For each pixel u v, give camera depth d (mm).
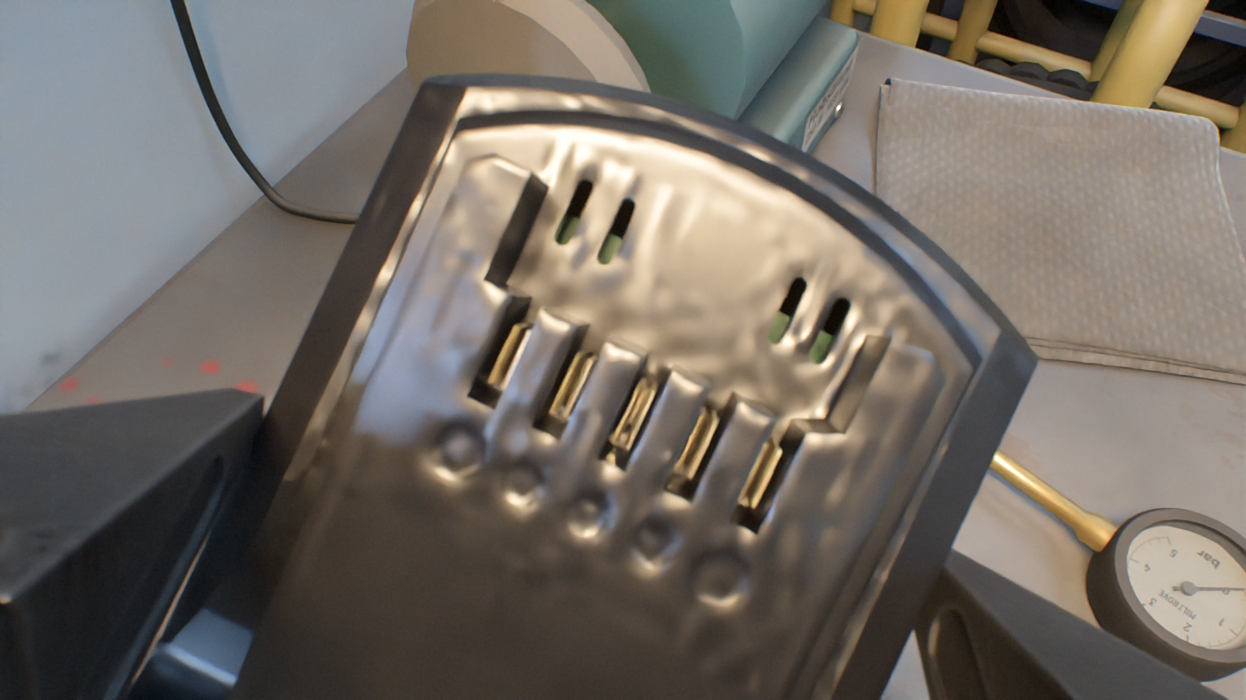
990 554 377
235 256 480
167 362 441
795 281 141
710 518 85
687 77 367
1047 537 381
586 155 97
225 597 102
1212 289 447
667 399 85
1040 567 374
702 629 86
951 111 513
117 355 445
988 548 379
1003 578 107
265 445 103
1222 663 325
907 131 514
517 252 96
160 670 103
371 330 99
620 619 86
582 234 97
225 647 103
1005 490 394
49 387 435
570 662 87
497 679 88
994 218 477
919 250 100
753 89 373
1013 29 1521
